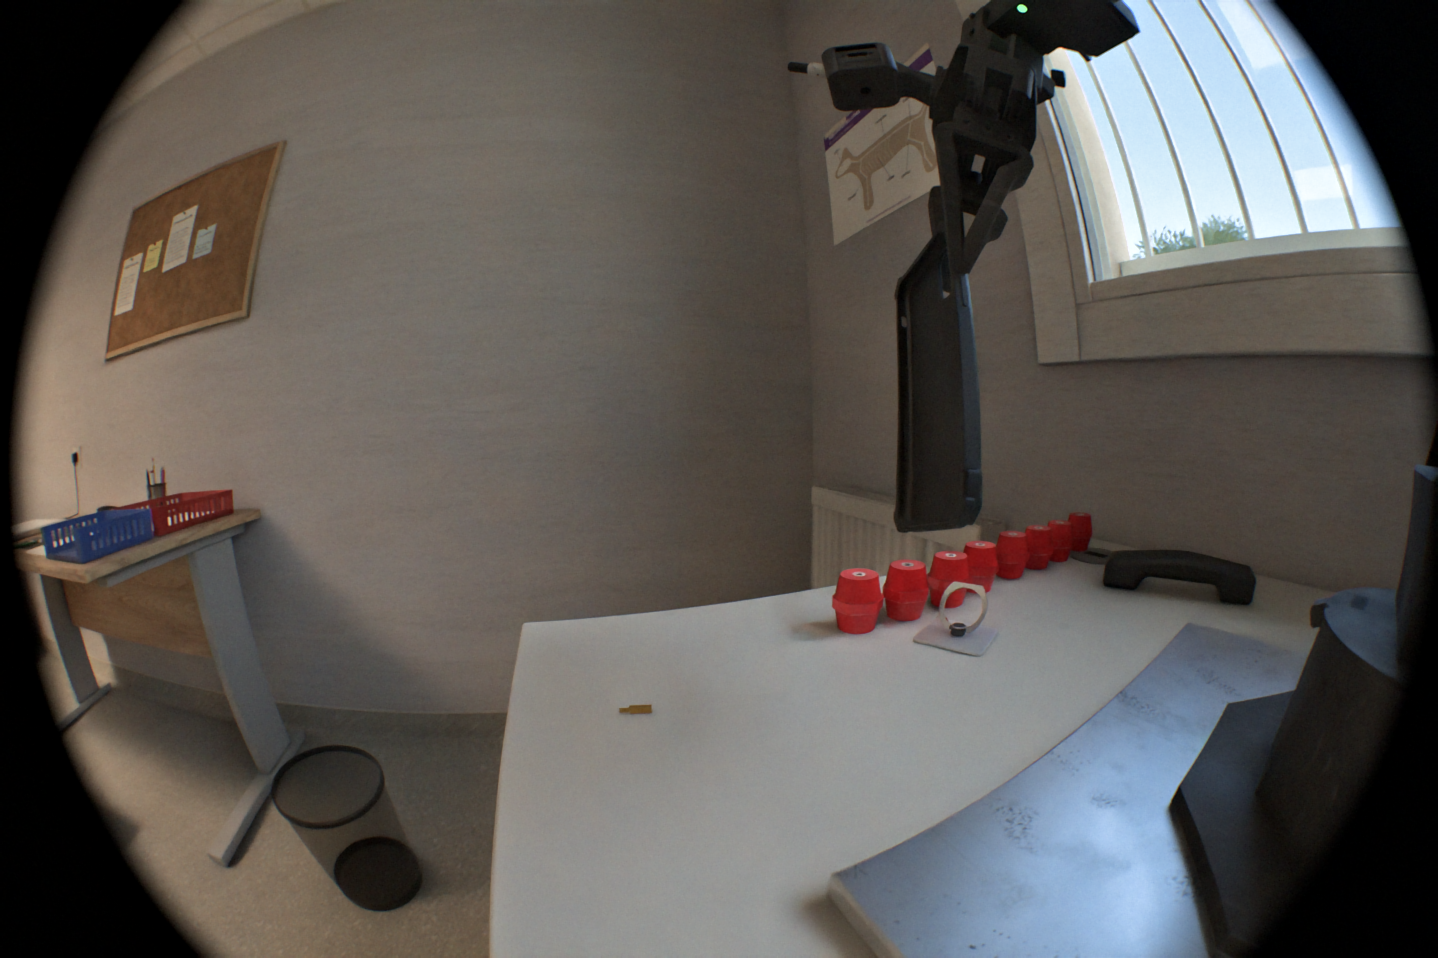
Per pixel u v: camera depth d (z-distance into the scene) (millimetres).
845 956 93
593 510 1232
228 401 843
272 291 866
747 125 1266
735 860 144
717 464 1328
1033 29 168
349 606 1023
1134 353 456
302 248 885
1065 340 565
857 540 1030
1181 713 149
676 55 1168
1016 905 87
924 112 775
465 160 1022
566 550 1217
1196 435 397
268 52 636
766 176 1301
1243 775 80
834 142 1120
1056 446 631
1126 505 510
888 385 1050
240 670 702
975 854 116
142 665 662
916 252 901
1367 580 138
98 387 552
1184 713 147
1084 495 583
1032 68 144
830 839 152
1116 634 278
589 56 1084
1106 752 147
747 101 1258
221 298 782
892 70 216
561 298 1159
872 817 162
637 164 1180
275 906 322
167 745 529
